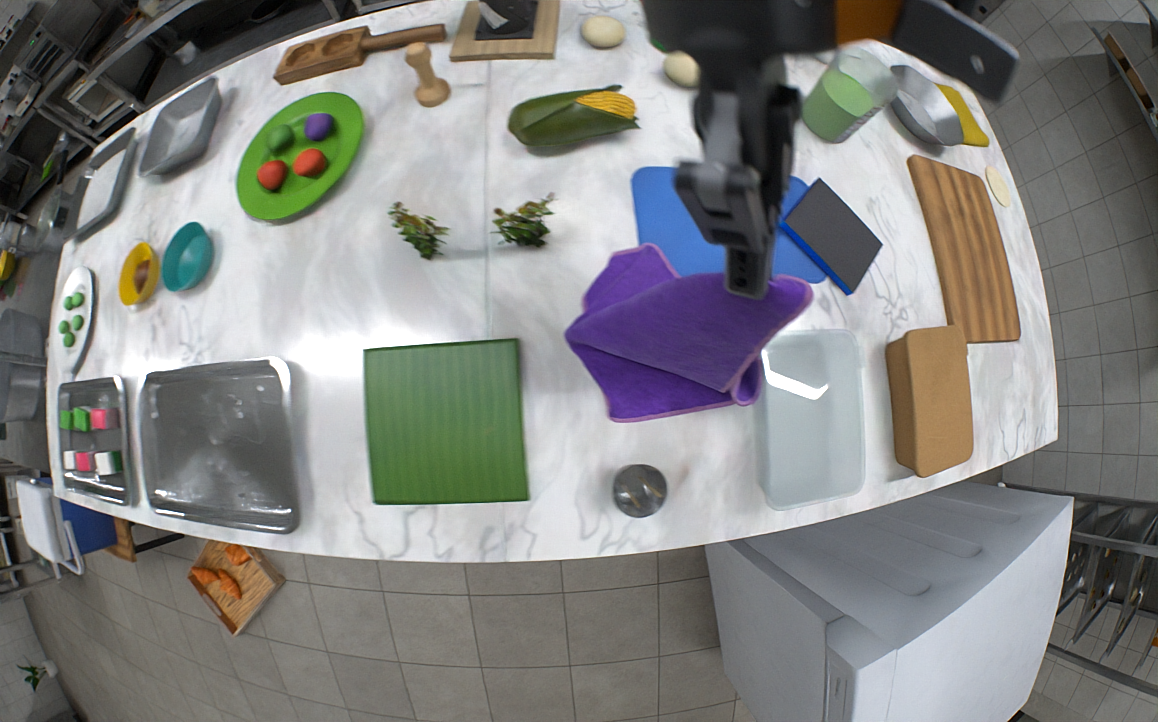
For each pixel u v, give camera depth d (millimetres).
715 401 412
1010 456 425
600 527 402
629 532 402
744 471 410
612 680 1179
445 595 1187
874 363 425
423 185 423
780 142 129
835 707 410
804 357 422
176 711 1035
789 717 624
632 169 432
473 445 392
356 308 410
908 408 383
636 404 405
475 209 422
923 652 363
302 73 417
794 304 206
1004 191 462
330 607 1165
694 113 138
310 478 394
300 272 411
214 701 1074
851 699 367
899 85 458
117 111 1086
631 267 403
